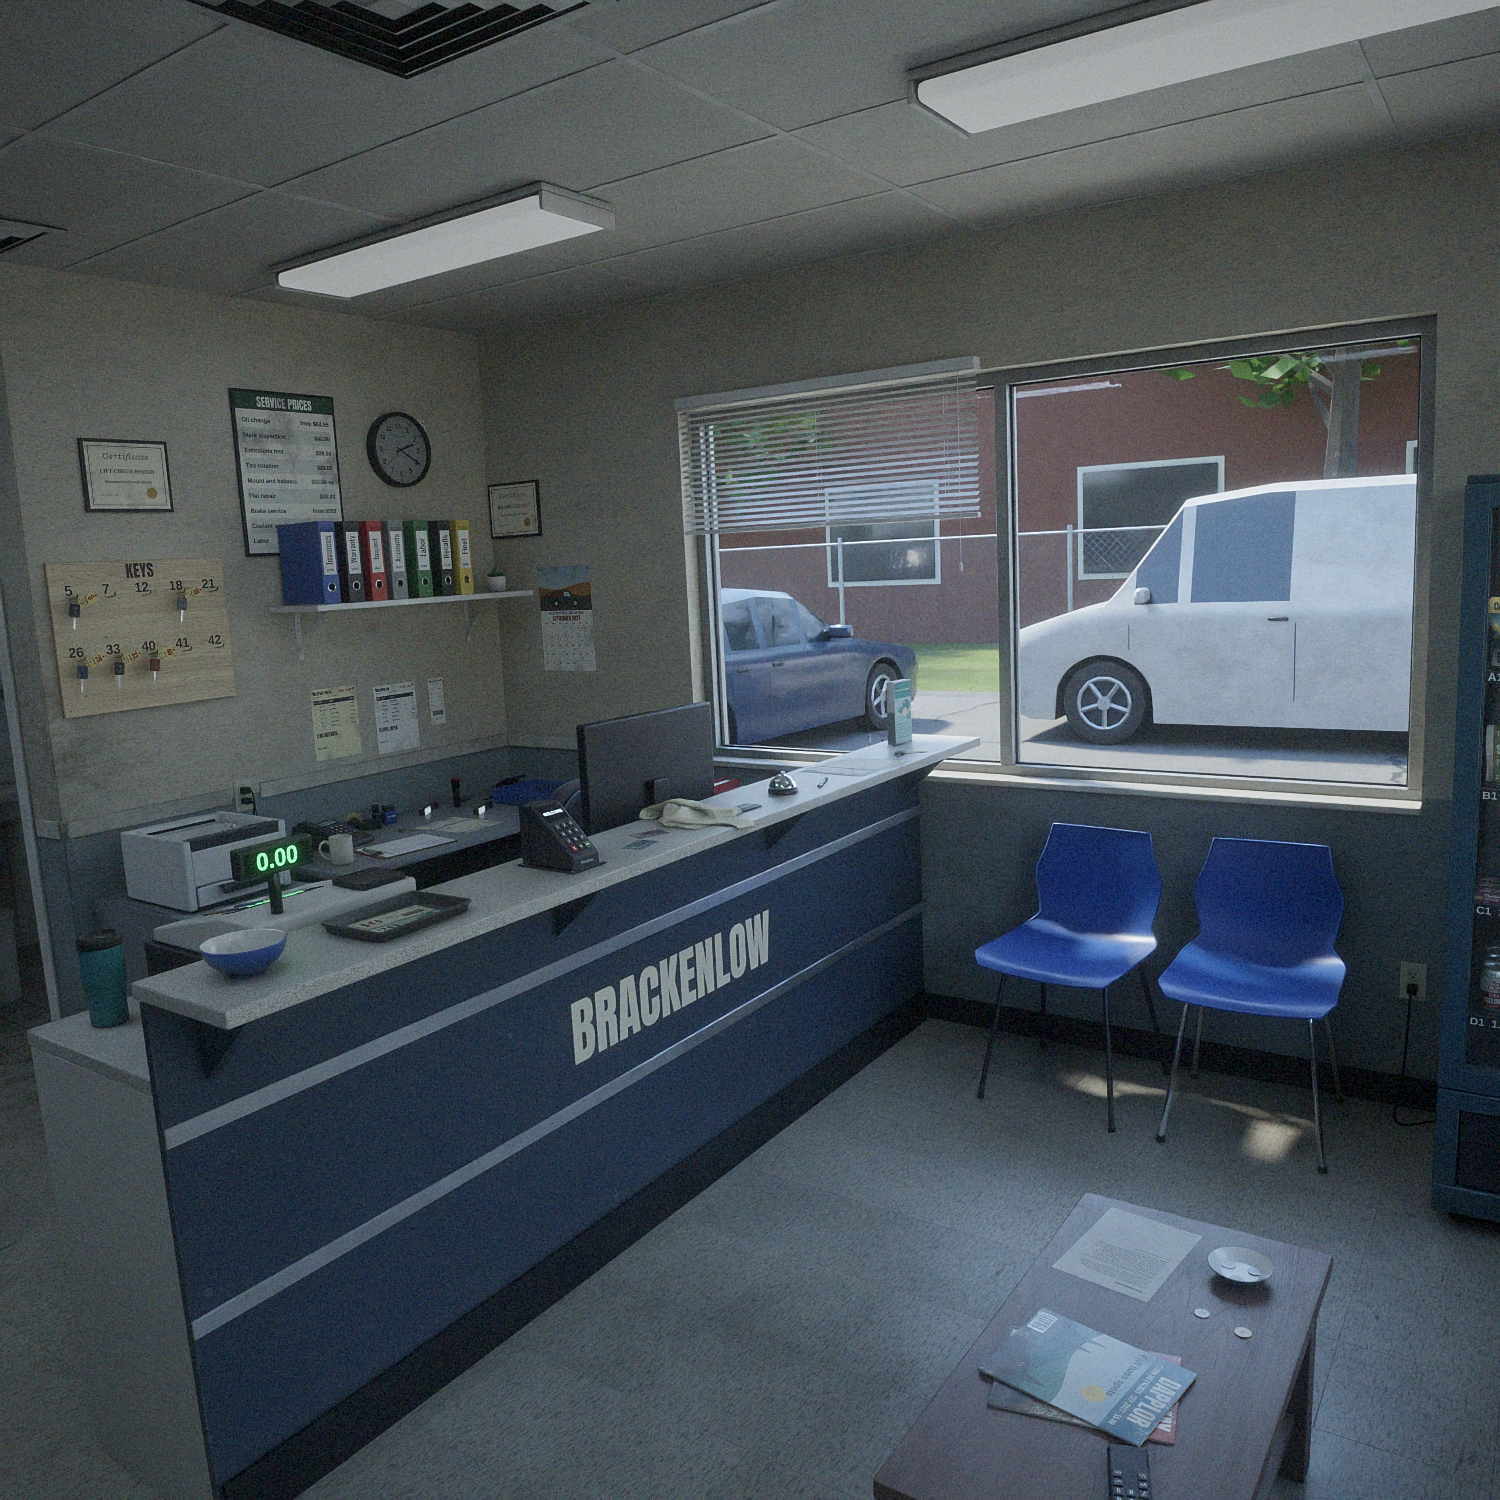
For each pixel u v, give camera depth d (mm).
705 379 4569
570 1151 2846
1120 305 3657
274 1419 2197
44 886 3998
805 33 2347
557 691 5264
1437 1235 2880
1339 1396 2356
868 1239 3013
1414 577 3417
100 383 3885
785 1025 3622
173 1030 2004
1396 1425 2266
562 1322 2736
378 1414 2385
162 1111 1993
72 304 3796
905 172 3253
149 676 4059
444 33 2244
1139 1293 2046
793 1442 2322
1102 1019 4051
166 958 2380
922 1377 2490
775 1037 3578
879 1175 3324
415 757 5037
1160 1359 1863
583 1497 2205
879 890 4081
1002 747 4196
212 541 4244
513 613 5344
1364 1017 3569
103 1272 2223
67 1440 2402
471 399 5208
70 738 3866
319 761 4661
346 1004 2295
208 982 1961
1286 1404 1779
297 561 4387
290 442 4469
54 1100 2225
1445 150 3114
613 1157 2980
